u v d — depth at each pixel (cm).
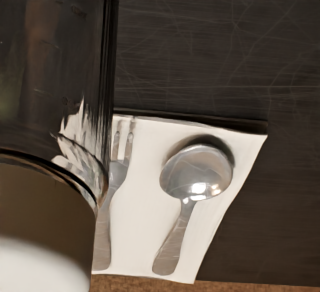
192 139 38.1
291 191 43.6
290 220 46.9
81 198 18.7
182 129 37.2
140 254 50.8
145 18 31.0
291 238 49.2
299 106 36.3
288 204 45.1
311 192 43.7
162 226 47.0
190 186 41.5
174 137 38.1
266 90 35.2
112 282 106.5
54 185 17.9
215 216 45.8
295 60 33.2
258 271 54.1
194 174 40.9
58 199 17.8
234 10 30.5
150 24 31.3
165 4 30.3
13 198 17.1
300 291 108.8
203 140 38.1
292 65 33.5
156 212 45.3
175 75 34.3
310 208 45.5
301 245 50.1
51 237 17.2
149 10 30.6
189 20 31.1
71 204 18.2
